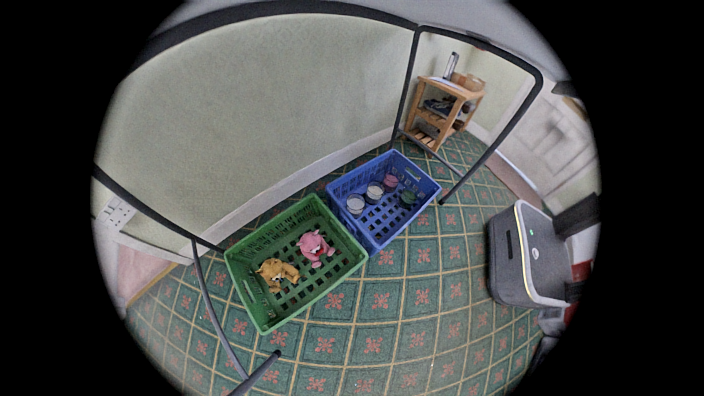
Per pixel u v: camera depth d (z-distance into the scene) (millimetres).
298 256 557
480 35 164
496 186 797
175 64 122
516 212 410
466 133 1159
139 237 231
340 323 428
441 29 231
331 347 377
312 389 277
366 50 382
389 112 744
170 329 280
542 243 314
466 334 364
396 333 403
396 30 355
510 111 737
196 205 378
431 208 688
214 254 524
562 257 260
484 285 468
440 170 837
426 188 616
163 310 317
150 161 191
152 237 277
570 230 254
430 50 517
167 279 407
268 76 291
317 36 271
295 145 530
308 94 408
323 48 310
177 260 403
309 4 157
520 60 134
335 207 581
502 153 1001
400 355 354
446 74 602
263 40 211
